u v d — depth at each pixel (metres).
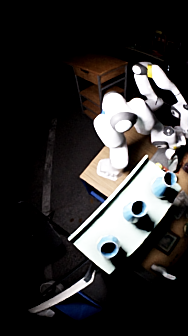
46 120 2.364
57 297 0.442
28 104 2.647
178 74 2.750
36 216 1.290
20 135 2.313
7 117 2.198
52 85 2.445
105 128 0.644
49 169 1.983
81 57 1.485
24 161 2.087
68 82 2.649
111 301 0.718
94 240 0.447
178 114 0.790
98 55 1.472
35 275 1.399
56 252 1.532
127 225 0.454
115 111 0.542
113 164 0.840
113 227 0.458
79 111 2.352
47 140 2.184
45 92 2.469
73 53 1.592
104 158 1.252
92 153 2.004
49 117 2.384
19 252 1.546
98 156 1.265
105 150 1.281
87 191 1.656
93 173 1.210
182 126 0.833
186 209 0.890
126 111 0.531
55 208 1.761
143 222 0.450
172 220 0.879
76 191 1.821
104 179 1.179
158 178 0.431
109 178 1.168
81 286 0.404
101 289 0.782
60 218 1.704
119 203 0.488
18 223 1.717
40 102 2.606
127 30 5.406
